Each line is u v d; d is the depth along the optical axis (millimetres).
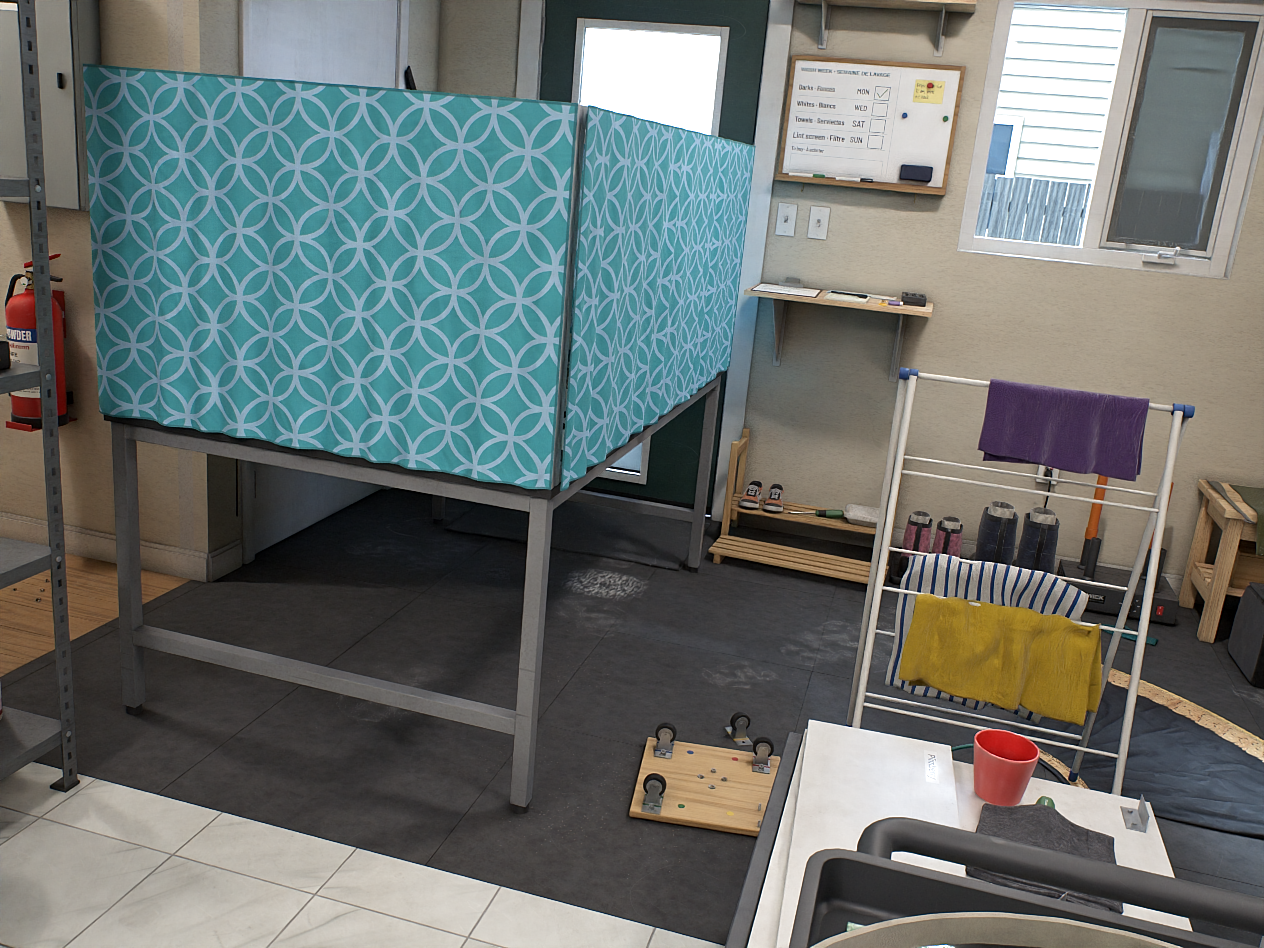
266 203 2104
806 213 3993
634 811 2310
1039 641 2145
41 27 2907
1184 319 3737
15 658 2748
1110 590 3712
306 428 2189
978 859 888
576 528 4103
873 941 729
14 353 3109
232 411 2225
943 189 3830
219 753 2415
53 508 2074
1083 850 1693
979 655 2160
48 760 2330
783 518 4029
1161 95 3661
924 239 3904
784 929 1436
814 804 1732
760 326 4138
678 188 2553
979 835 898
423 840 2179
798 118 3909
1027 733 2839
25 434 3383
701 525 3722
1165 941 785
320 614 3167
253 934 1881
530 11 4076
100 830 2117
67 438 3342
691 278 2866
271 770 2370
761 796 2406
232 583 3325
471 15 4154
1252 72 3572
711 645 3205
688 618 3384
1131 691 2086
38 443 3377
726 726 2743
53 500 2071
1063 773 2656
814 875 813
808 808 1719
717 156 2927
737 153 3174
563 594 3479
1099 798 1878
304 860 2085
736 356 4177
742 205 3374
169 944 1840
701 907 2058
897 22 3759
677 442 4340
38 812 2154
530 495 2100
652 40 4011
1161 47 3628
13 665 2713
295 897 1982
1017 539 4068
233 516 3397
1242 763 2787
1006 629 2149
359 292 2087
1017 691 2158
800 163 3944
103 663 2765
